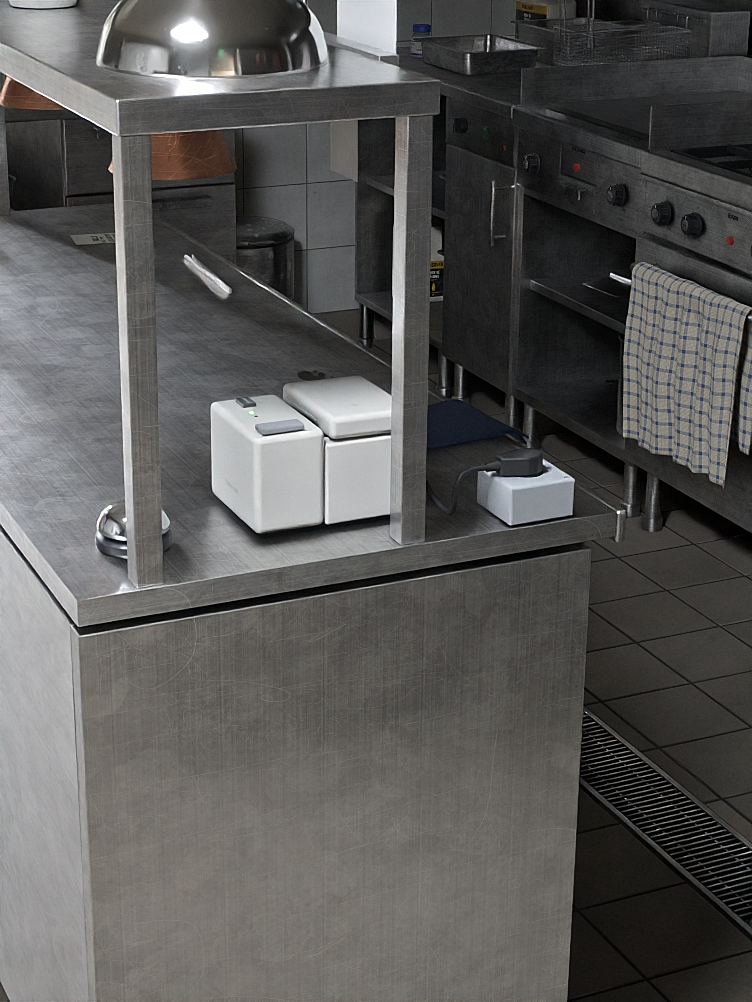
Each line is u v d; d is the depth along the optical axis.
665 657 3.969
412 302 2.036
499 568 2.186
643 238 4.382
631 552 4.494
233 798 2.139
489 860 2.319
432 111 1.968
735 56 5.070
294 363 2.763
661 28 5.263
